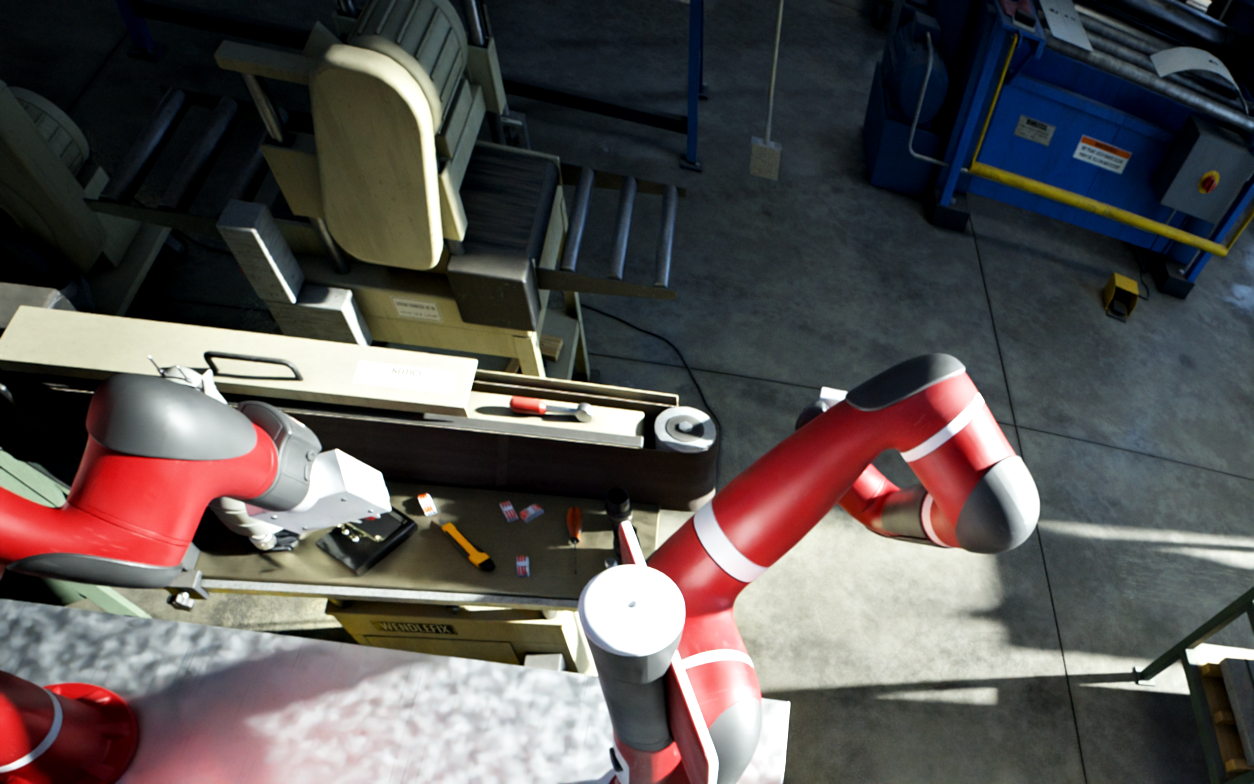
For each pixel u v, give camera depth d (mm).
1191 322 3519
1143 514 2805
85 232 1550
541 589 1072
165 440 496
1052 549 2569
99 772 815
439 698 996
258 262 1135
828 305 2704
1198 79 2696
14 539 460
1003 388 2830
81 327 831
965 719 2190
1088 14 2690
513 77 2466
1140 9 2672
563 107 2701
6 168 1374
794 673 2070
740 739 744
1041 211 3231
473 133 1328
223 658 921
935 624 2284
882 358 2679
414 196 1103
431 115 1040
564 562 1100
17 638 847
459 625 1252
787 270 2713
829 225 2904
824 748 2015
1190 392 3258
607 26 3008
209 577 929
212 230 1207
